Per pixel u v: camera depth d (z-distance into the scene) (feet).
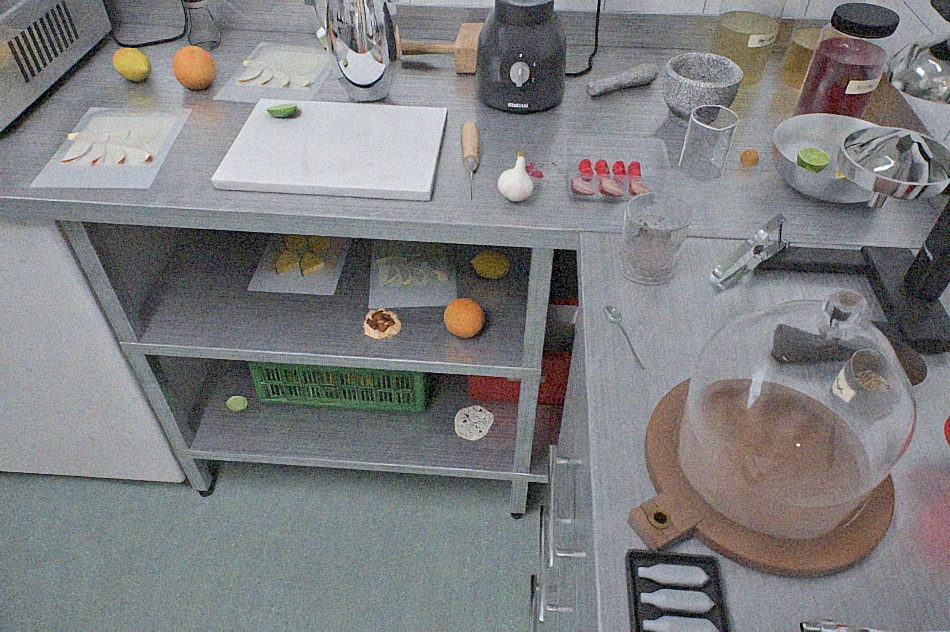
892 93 4.049
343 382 5.668
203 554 5.361
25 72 4.059
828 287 3.151
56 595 5.138
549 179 3.742
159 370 4.723
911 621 2.106
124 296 4.245
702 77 4.203
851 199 3.437
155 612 5.052
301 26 4.983
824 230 3.446
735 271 3.173
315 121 4.017
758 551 2.180
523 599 5.135
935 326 2.843
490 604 5.107
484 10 4.807
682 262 3.265
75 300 4.248
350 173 3.645
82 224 3.801
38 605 5.087
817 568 2.150
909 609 2.132
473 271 4.959
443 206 3.560
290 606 5.085
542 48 3.981
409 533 5.494
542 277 3.804
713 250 3.330
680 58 4.106
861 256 3.193
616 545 2.261
